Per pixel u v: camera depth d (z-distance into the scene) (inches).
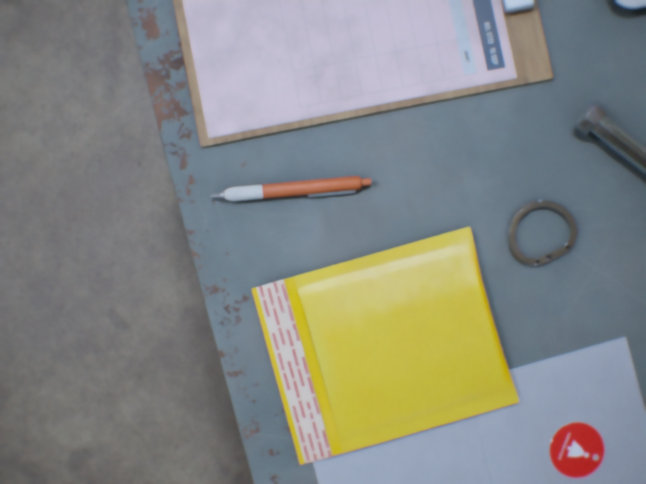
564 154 31.80
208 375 65.20
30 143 65.76
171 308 65.37
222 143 31.69
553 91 31.88
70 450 64.99
